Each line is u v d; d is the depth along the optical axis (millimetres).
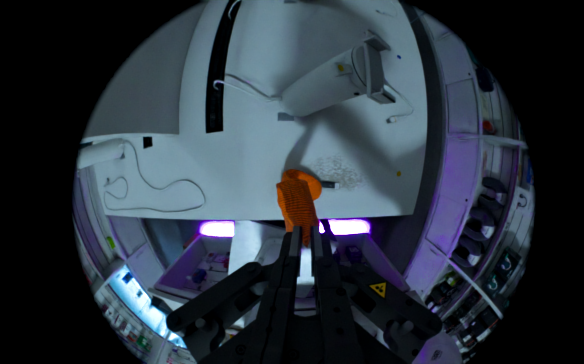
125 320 506
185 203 266
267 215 289
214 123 224
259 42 164
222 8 99
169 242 1313
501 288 320
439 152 1142
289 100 189
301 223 117
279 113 221
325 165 261
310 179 251
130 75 57
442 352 78
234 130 226
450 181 1026
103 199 227
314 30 159
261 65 185
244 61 178
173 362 676
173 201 262
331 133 241
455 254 912
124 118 84
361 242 1294
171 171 238
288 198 117
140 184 237
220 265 1111
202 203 267
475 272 712
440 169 1182
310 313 570
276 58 182
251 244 495
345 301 51
